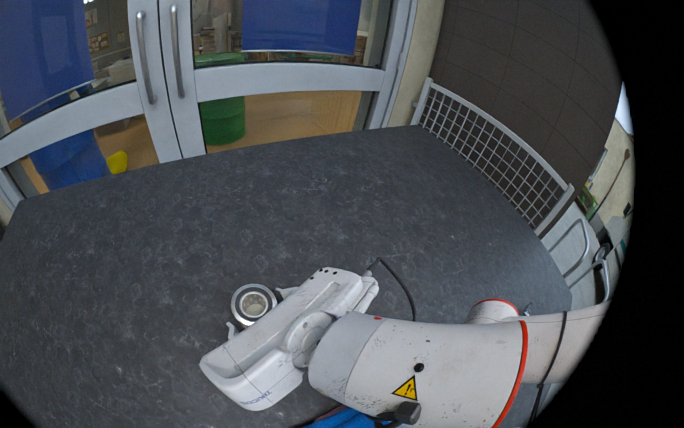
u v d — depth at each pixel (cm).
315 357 10.2
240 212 43.2
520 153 56.6
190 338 22.5
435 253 35.4
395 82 97.9
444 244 37.0
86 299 21.7
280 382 10.7
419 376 5.0
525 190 55.1
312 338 14.4
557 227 107.1
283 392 10.5
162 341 20.9
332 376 8.4
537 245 29.7
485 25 52.2
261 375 10.3
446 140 105.1
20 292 13.5
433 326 7.9
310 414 14.1
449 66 87.0
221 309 27.1
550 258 23.2
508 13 34.4
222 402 15.0
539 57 29.1
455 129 96.8
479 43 61.6
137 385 13.5
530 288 20.0
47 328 12.5
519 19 29.9
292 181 51.8
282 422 13.1
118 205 40.6
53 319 14.9
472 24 59.7
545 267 21.9
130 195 43.6
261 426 12.4
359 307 16.3
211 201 44.9
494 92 64.5
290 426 12.5
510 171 64.4
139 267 30.1
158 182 48.1
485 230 38.9
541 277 20.3
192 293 28.5
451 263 32.8
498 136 69.0
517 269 26.4
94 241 31.7
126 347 18.1
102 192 43.0
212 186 48.6
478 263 31.4
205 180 50.1
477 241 36.4
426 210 45.6
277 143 65.3
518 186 59.7
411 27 76.4
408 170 58.9
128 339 19.3
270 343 14.5
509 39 42.3
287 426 12.5
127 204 41.3
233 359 12.9
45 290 18.3
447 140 104.3
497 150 71.2
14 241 21.4
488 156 77.7
